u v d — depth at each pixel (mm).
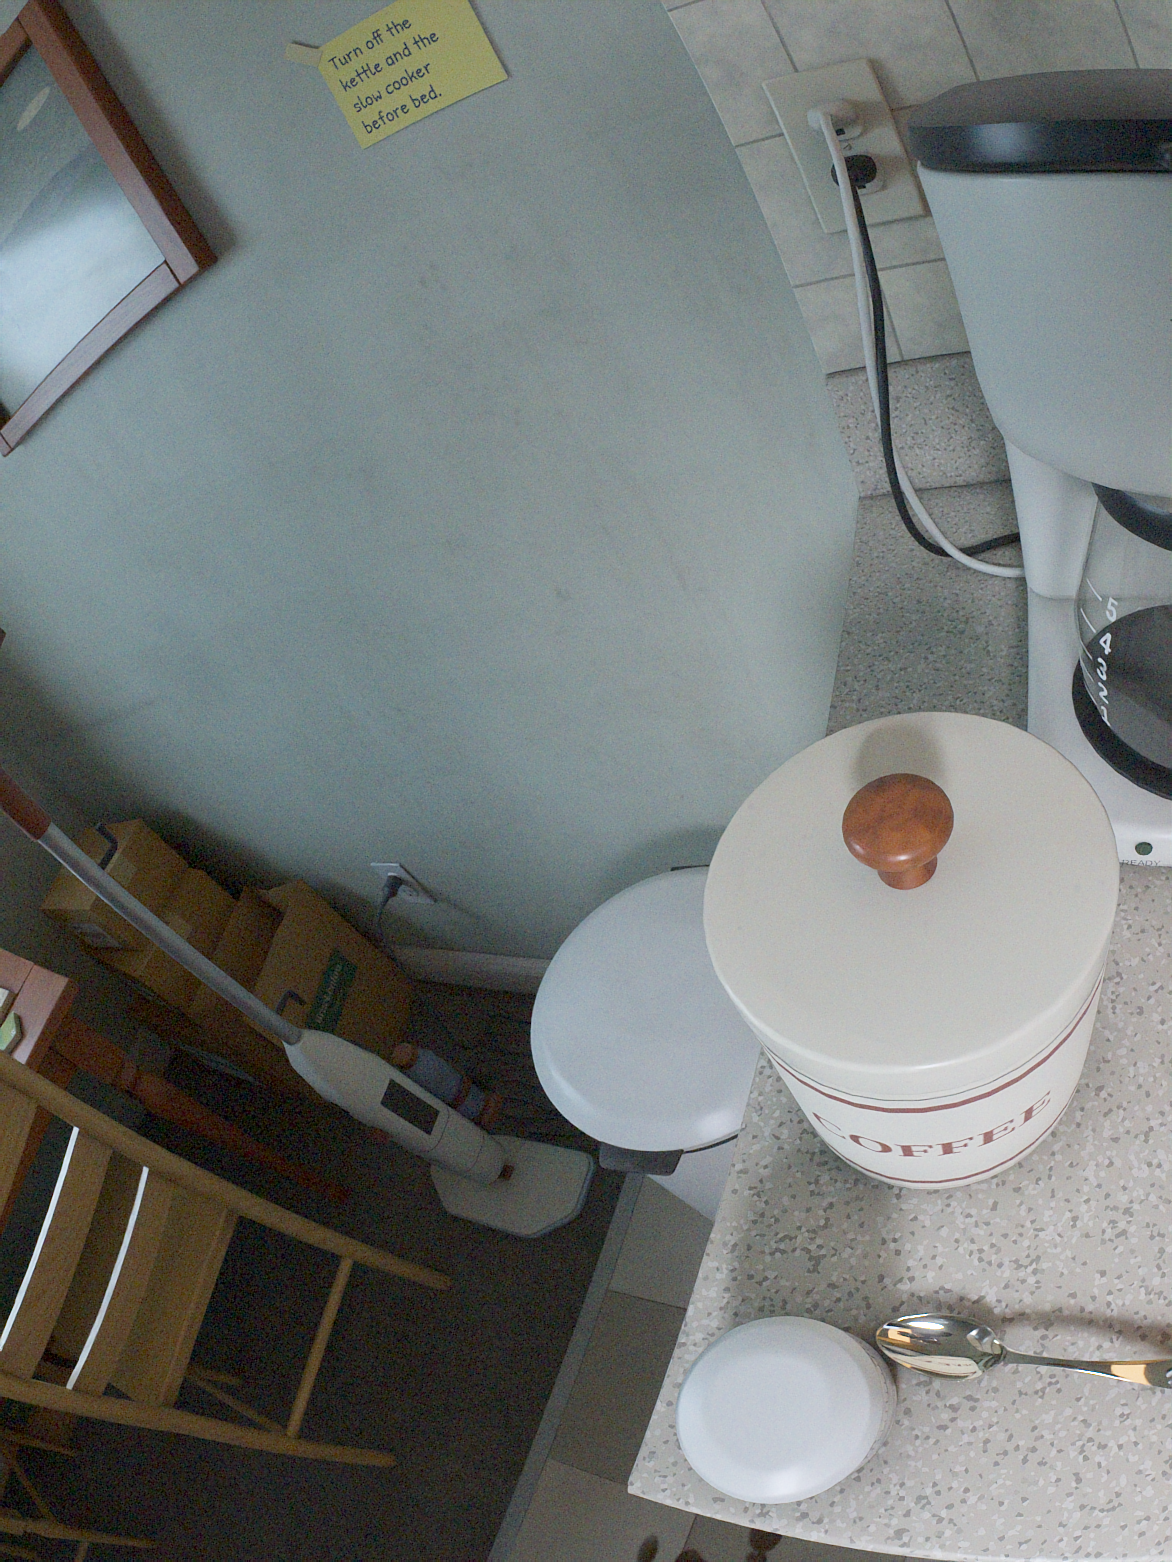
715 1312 255
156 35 356
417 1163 1401
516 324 549
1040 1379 187
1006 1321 208
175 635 1011
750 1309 250
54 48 335
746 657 755
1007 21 258
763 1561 710
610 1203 1208
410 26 355
